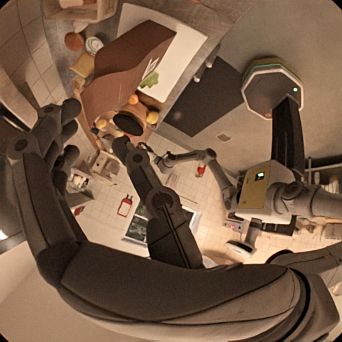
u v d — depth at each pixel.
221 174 0.918
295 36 0.398
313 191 0.292
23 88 0.288
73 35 0.268
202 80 1.276
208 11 0.177
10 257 0.414
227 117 1.651
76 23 0.206
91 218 2.040
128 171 0.103
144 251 2.264
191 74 0.398
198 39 0.260
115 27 0.269
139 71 0.233
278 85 0.722
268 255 1.867
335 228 0.819
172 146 2.703
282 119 0.773
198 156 0.944
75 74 0.534
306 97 0.801
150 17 0.222
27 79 0.296
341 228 0.731
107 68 0.188
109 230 2.120
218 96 1.397
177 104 1.798
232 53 0.855
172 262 0.067
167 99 0.561
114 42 0.185
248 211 0.588
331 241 0.924
